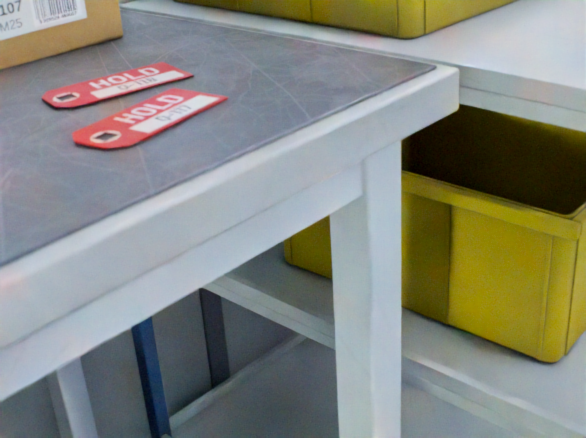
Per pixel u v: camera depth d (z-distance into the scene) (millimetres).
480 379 835
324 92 546
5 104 570
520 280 829
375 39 822
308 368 1463
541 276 810
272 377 1446
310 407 1369
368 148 531
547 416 752
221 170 450
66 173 452
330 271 1014
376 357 667
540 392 810
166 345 1399
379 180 603
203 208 436
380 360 673
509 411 777
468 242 855
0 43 642
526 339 851
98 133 499
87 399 1173
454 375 815
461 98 685
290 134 491
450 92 587
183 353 1435
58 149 485
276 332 1614
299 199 549
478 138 1126
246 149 467
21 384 421
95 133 499
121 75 604
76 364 1141
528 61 732
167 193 428
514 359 860
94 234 392
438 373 824
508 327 862
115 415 1353
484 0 881
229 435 1319
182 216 426
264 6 925
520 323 849
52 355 431
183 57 643
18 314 367
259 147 473
